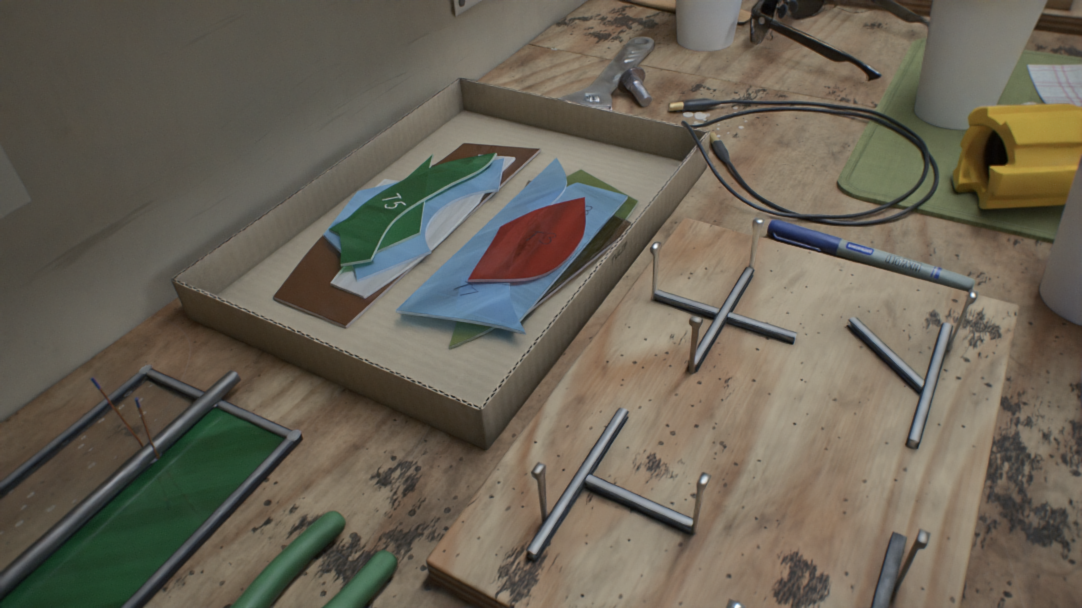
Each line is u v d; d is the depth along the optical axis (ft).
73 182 1.583
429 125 2.366
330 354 1.552
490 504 1.302
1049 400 1.490
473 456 1.458
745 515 1.261
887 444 1.354
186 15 1.689
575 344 1.671
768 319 1.608
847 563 1.190
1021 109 1.845
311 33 2.003
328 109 2.133
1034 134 1.779
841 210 1.992
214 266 1.815
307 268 1.887
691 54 2.750
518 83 2.649
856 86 2.500
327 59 2.077
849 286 1.673
